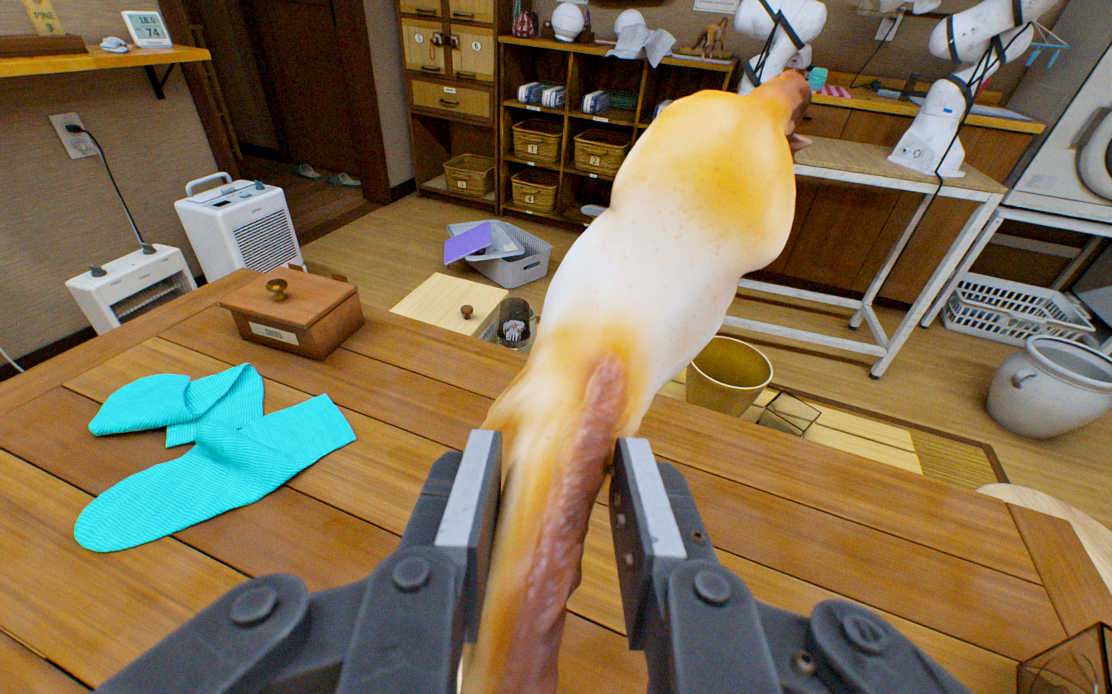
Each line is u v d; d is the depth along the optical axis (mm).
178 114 1616
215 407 466
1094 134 1586
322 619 64
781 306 2171
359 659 54
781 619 68
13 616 312
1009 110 1800
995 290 2392
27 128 1284
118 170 1502
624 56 1971
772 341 1935
